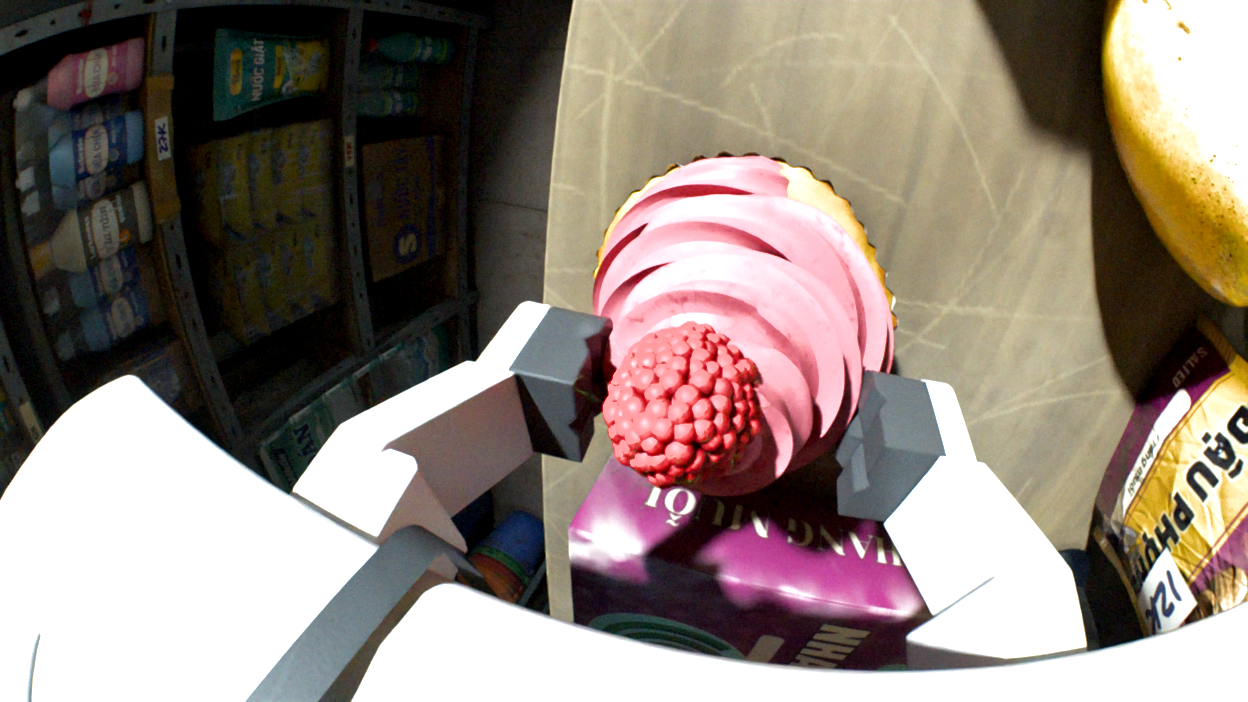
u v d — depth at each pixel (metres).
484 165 1.184
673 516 0.125
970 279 0.098
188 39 0.415
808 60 0.087
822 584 0.108
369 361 0.977
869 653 0.110
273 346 0.965
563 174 0.116
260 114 0.709
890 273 0.104
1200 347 0.069
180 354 0.484
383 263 0.988
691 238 0.068
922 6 0.073
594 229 0.121
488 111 1.105
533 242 1.252
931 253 0.098
